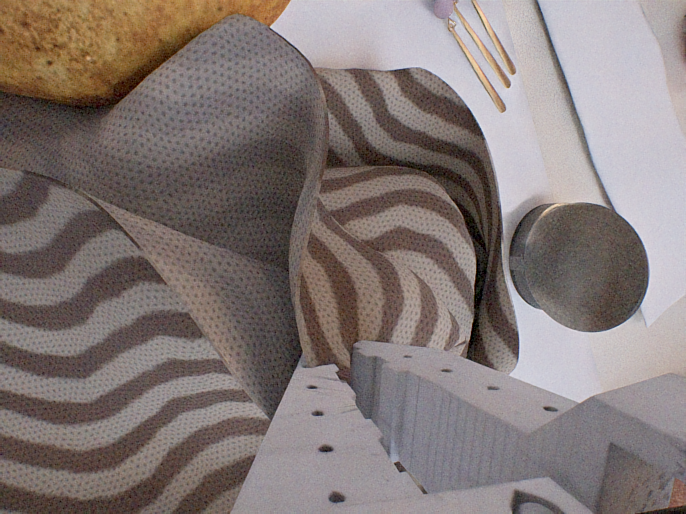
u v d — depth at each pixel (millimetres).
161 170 105
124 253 110
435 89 164
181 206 109
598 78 233
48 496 134
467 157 168
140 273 113
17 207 113
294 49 98
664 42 261
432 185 158
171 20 103
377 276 119
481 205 173
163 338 119
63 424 136
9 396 133
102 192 107
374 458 59
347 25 177
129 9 98
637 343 265
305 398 76
